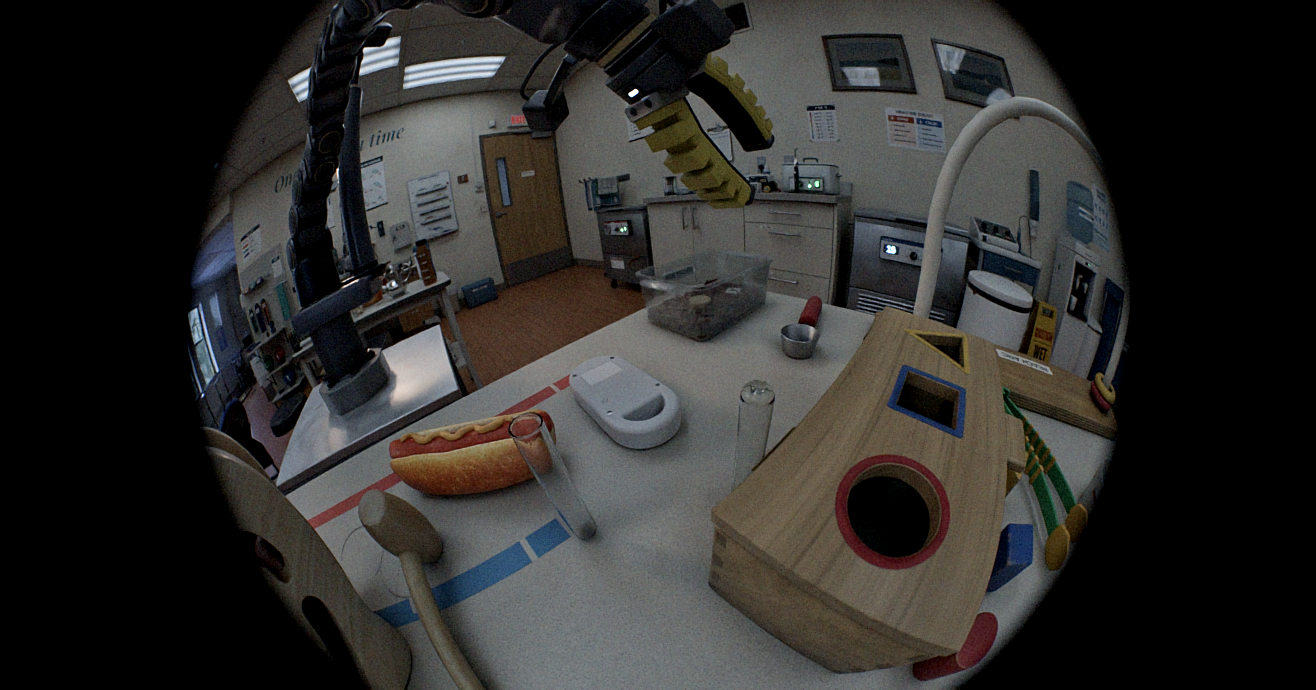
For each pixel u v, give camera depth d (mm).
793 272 1637
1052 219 466
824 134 1562
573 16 70
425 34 961
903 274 1181
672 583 119
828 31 1091
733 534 71
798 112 1607
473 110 2615
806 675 52
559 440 230
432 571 105
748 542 66
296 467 140
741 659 71
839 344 316
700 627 92
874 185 1480
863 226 1256
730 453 203
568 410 266
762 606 75
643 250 2524
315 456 175
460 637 68
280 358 1214
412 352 460
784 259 1642
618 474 196
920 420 86
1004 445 54
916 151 1156
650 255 2550
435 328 567
